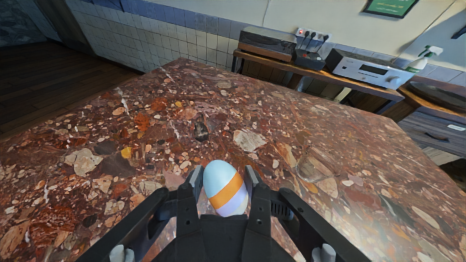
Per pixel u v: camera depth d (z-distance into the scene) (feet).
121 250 0.179
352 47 3.340
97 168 1.012
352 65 2.557
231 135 1.441
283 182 1.131
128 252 0.197
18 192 0.844
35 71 6.416
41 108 4.825
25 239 0.705
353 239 0.903
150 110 1.554
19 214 0.771
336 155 1.436
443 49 2.804
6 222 0.741
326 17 3.187
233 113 1.724
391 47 3.078
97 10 5.827
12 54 7.265
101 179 0.961
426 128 2.656
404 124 2.763
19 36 8.180
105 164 1.041
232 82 2.362
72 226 0.765
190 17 4.444
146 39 5.771
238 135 1.455
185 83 2.114
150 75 2.149
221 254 0.177
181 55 5.575
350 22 3.084
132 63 7.194
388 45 3.077
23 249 0.680
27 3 7.504
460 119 2.347
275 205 0.301
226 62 4.965
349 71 2.634
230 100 1.935
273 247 0.186
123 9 5.268
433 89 3.041
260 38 3.253
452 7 2.460
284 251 0.182
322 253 0.185
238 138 1.423
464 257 0.914
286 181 1.142
